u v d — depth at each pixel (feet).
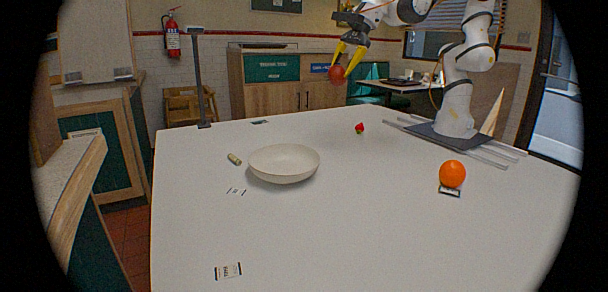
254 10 7.629
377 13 2.444
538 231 1.585
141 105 6.472
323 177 2.361
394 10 2.434
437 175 2.437
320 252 1.495
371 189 2.181
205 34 7.149
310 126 3.840
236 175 2.358
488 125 6.446
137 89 6.075
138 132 5.141
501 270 1.304
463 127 3.210
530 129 6.853
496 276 1.268
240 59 6.400
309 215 1.828
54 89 3.857
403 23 2.502
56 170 1.163
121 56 4.304
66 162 1.261
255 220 1.760
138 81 4.659
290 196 2.053
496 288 1.189
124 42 4.272
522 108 6.806
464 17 2.935
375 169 2.540
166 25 6.283
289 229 1.682
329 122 4.064
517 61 6.692
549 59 5.995
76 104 4.055
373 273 1.347
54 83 4.359
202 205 1.900
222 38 7.456
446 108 3.285
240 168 2.493
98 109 4.295
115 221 4.855
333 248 1.528
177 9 6.547
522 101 6.774
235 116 7.880
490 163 2.658
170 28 6.304
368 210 1.898
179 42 6.626
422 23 9.248
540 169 2.546
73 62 3.876
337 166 2.584
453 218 1.797
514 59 6.758
